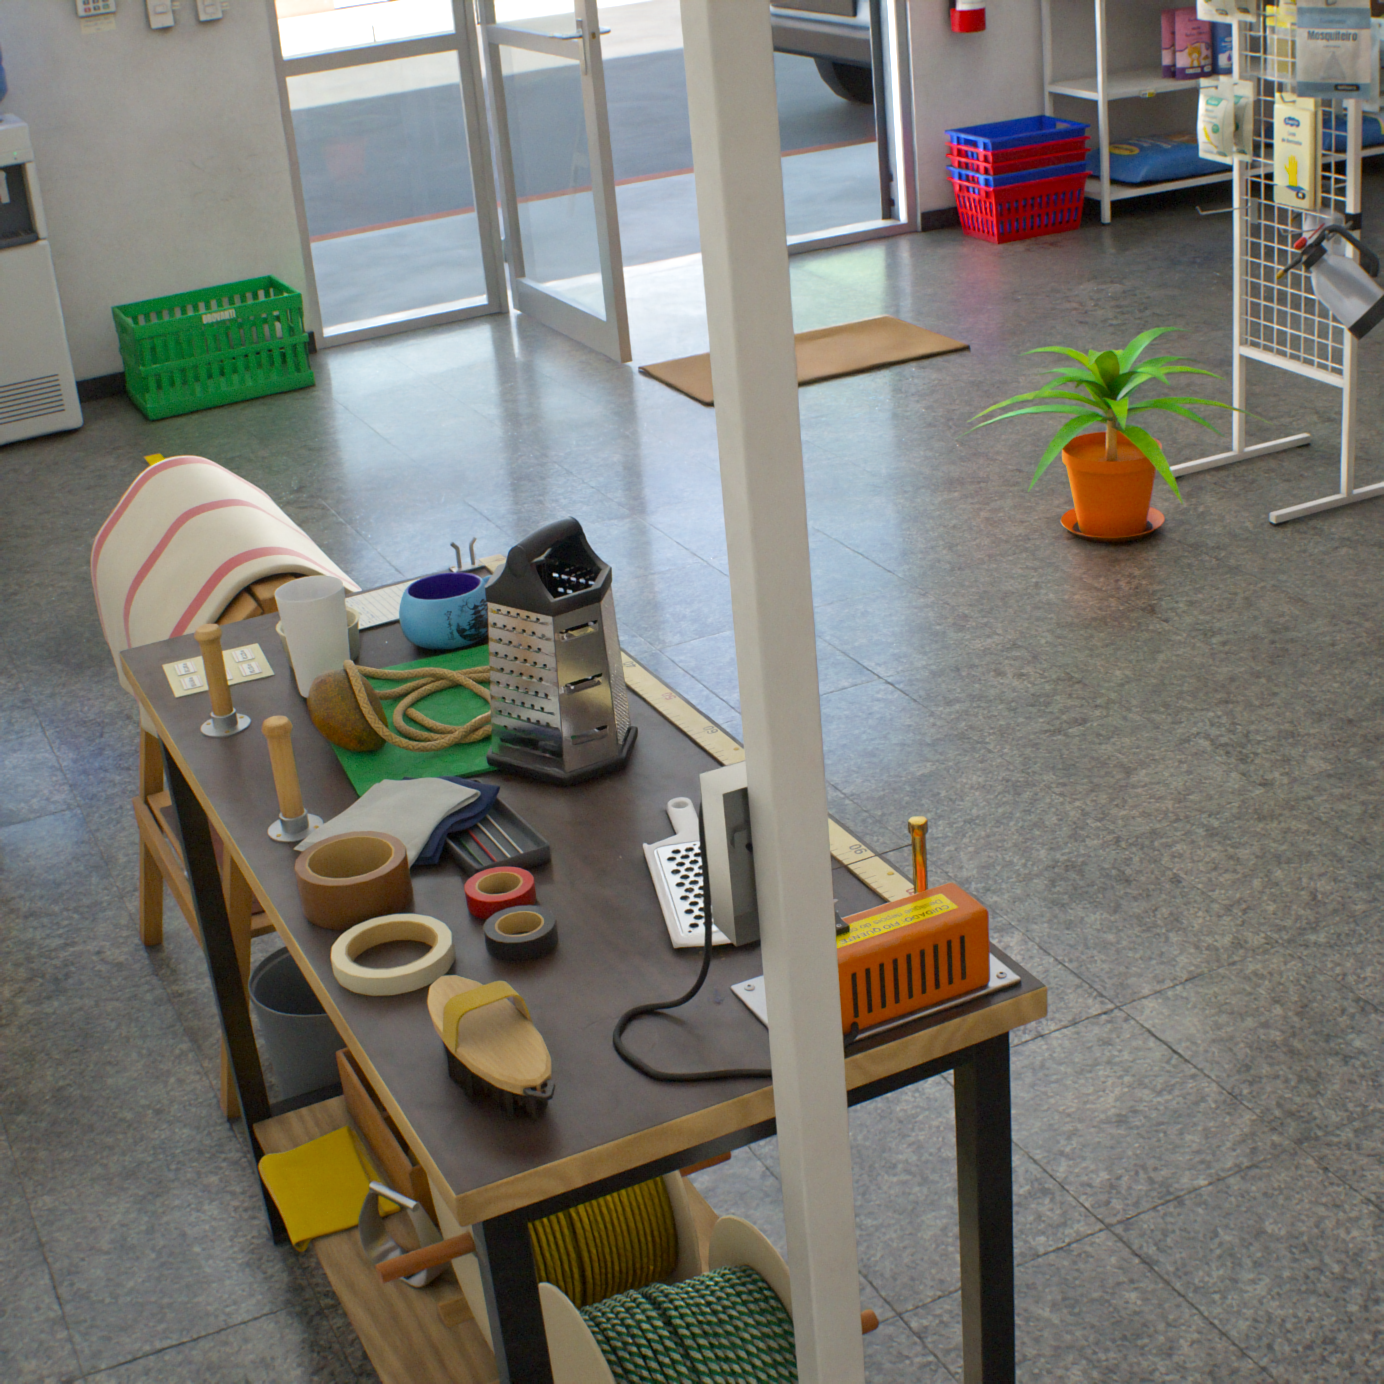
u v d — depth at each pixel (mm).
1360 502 4994
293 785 1989
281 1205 2540
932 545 4962
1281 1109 2879
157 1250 2802
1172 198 8246
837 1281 1546
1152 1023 3100
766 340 1251
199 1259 2779
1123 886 3468
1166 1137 2848
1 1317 2691
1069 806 3736
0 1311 2703
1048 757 3916
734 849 1463
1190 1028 3079
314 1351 2596
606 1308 1955
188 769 2167
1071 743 3961
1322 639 4292
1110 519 4865
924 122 7863
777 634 1326
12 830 4005
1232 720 3990
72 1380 2571
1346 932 3275
